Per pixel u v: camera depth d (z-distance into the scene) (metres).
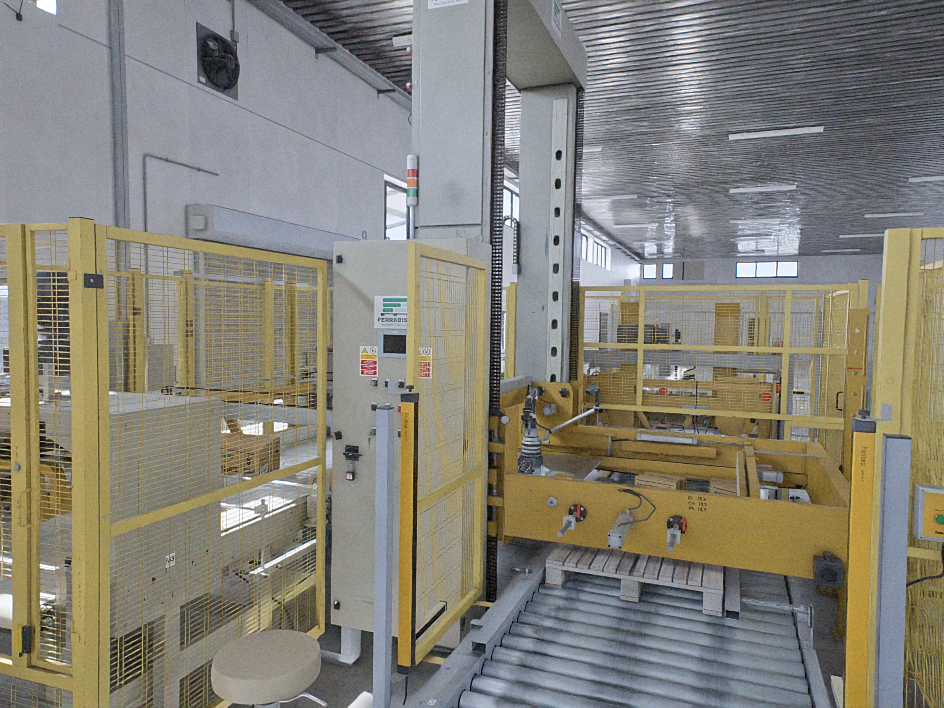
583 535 3.394
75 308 2.157
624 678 2.484
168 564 2.546
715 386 5.268
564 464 4.840
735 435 5.172
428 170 3.584
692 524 3.204
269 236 7.188
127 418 2.573
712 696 2.381
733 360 5.208
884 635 1.826
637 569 3.179
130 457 2.593
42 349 2.955
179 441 2.816
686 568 3.207
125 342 4.716
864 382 3.871
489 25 3.441
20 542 2.298
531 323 5.321
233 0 7.017
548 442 4.848
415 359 2.365
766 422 5.175
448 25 3.506
